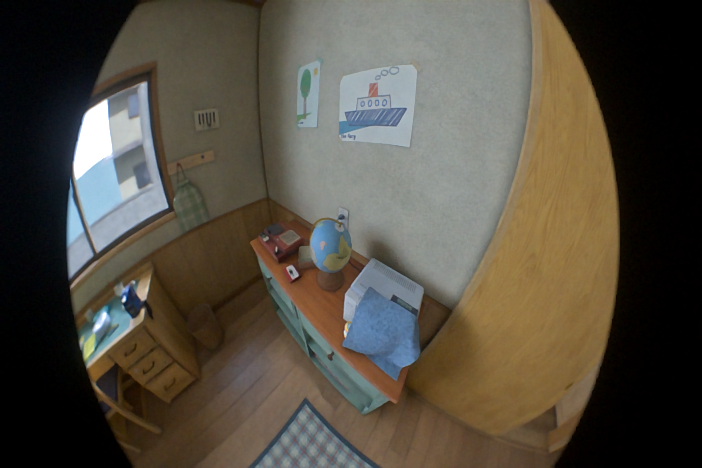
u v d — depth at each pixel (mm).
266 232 921
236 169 1099
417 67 350
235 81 802
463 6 159
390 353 426
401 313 420
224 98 792
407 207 563
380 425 722
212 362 842
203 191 900
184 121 600
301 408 781
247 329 1164
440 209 476
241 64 774
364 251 802
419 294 491
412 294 491
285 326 1264
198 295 1022
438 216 489
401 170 529
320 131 723
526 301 279
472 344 476
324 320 562
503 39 132
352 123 590
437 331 609
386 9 305
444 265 525
